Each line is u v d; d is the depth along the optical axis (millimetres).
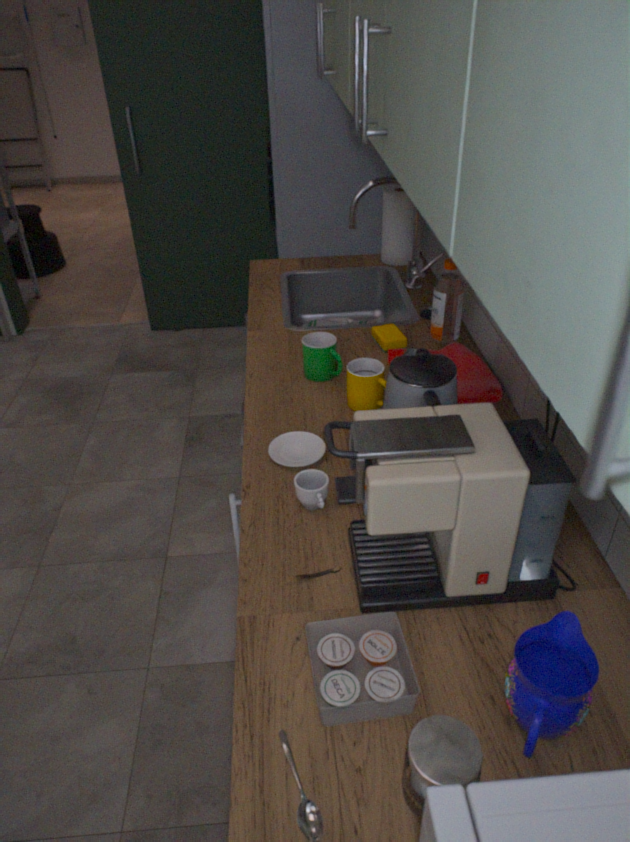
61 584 2193
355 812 729
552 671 828
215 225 3448
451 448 839
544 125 402
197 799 1602
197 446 2826
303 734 807
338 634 893
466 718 818
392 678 835
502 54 465
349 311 2165
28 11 5830
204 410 3063
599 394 353
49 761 1691
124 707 1812
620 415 267
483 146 519
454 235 620
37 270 4500
